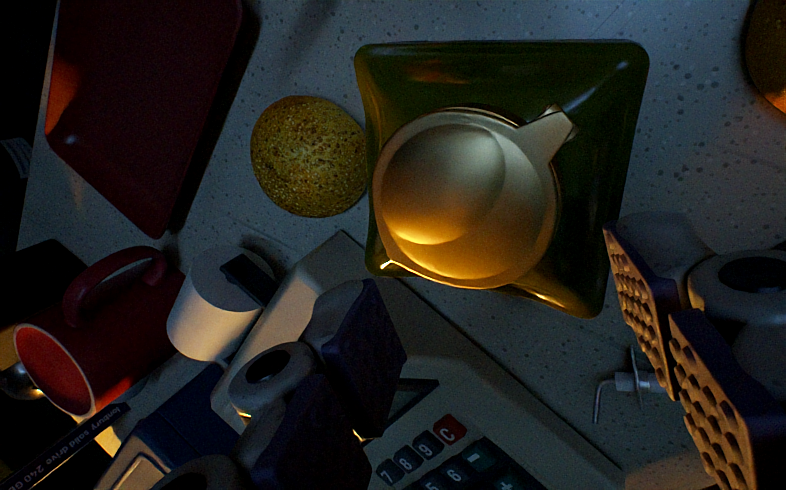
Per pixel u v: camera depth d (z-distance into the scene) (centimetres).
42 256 40.6
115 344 30.5
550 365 25.8
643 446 25.3
